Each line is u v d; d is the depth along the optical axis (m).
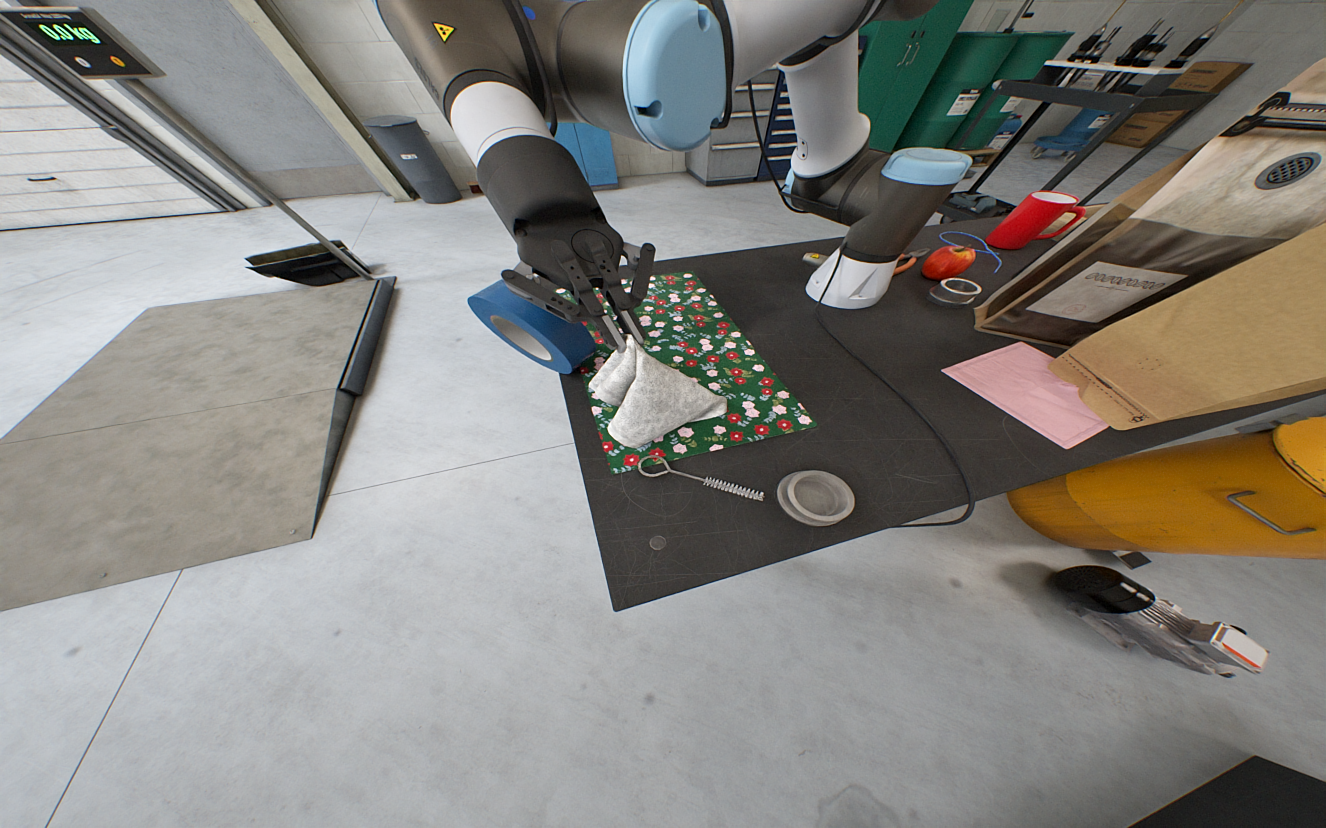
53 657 0.812
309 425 1.195
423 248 2.232
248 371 1.347
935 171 0.314
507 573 0.934
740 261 0.573
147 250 2.213
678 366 0.398
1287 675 0.790
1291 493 0.570
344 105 2.304
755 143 2.753
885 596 0.897
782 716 0.744
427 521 1.030
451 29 0.164
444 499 1.077
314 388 1.286
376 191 2.911
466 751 0.709
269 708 0.753
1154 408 0.304
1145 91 1.327
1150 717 0.743
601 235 0.223
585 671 0.795
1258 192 0.260
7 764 0.696
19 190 2.241
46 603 0.887
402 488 1.102
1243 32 3.335
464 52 0.168
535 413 1.309
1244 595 0.899
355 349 1.445
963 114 2.957
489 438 1.232
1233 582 0.919
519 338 0.367
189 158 2.355
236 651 0.820
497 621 0.860
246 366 1.366
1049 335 0.416
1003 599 0.893
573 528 1.016
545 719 0.741
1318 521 0.555
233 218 2.561
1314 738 0.721
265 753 0.707
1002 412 0.356
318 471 1.105
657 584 0.248
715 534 0.272
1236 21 3.346
